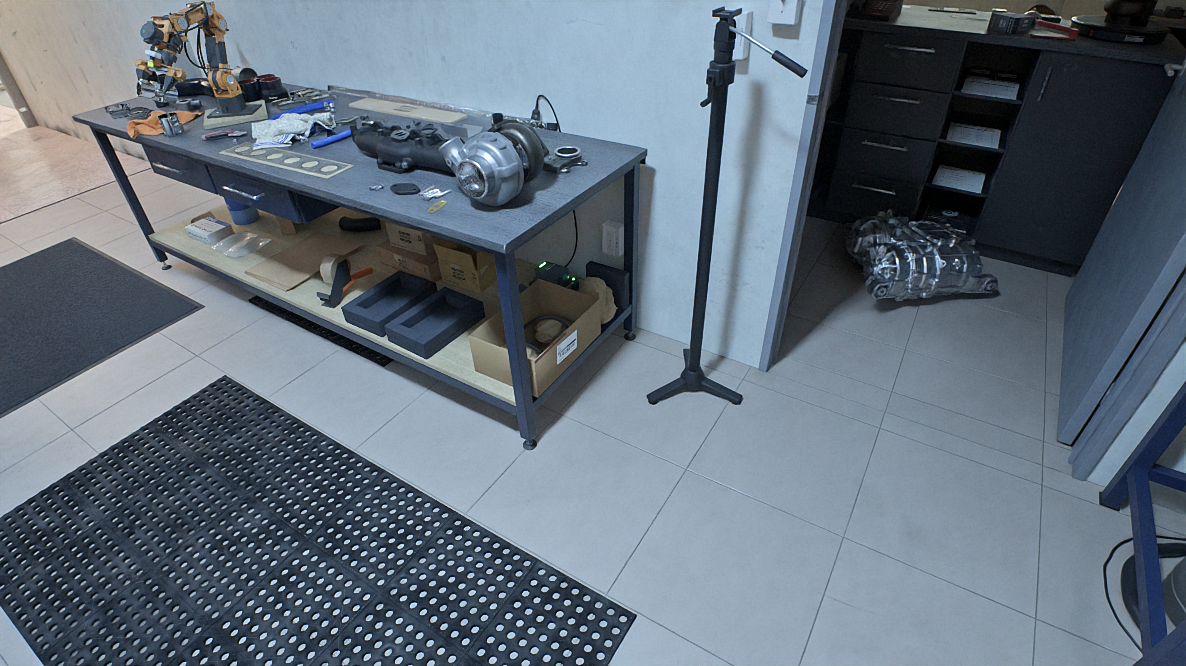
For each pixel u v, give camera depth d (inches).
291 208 77.49
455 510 70.31
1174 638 45.19
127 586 62.29
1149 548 55.49
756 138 70.87
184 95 104.73
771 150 70.67
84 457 77.86
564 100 82.35
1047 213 101.90
